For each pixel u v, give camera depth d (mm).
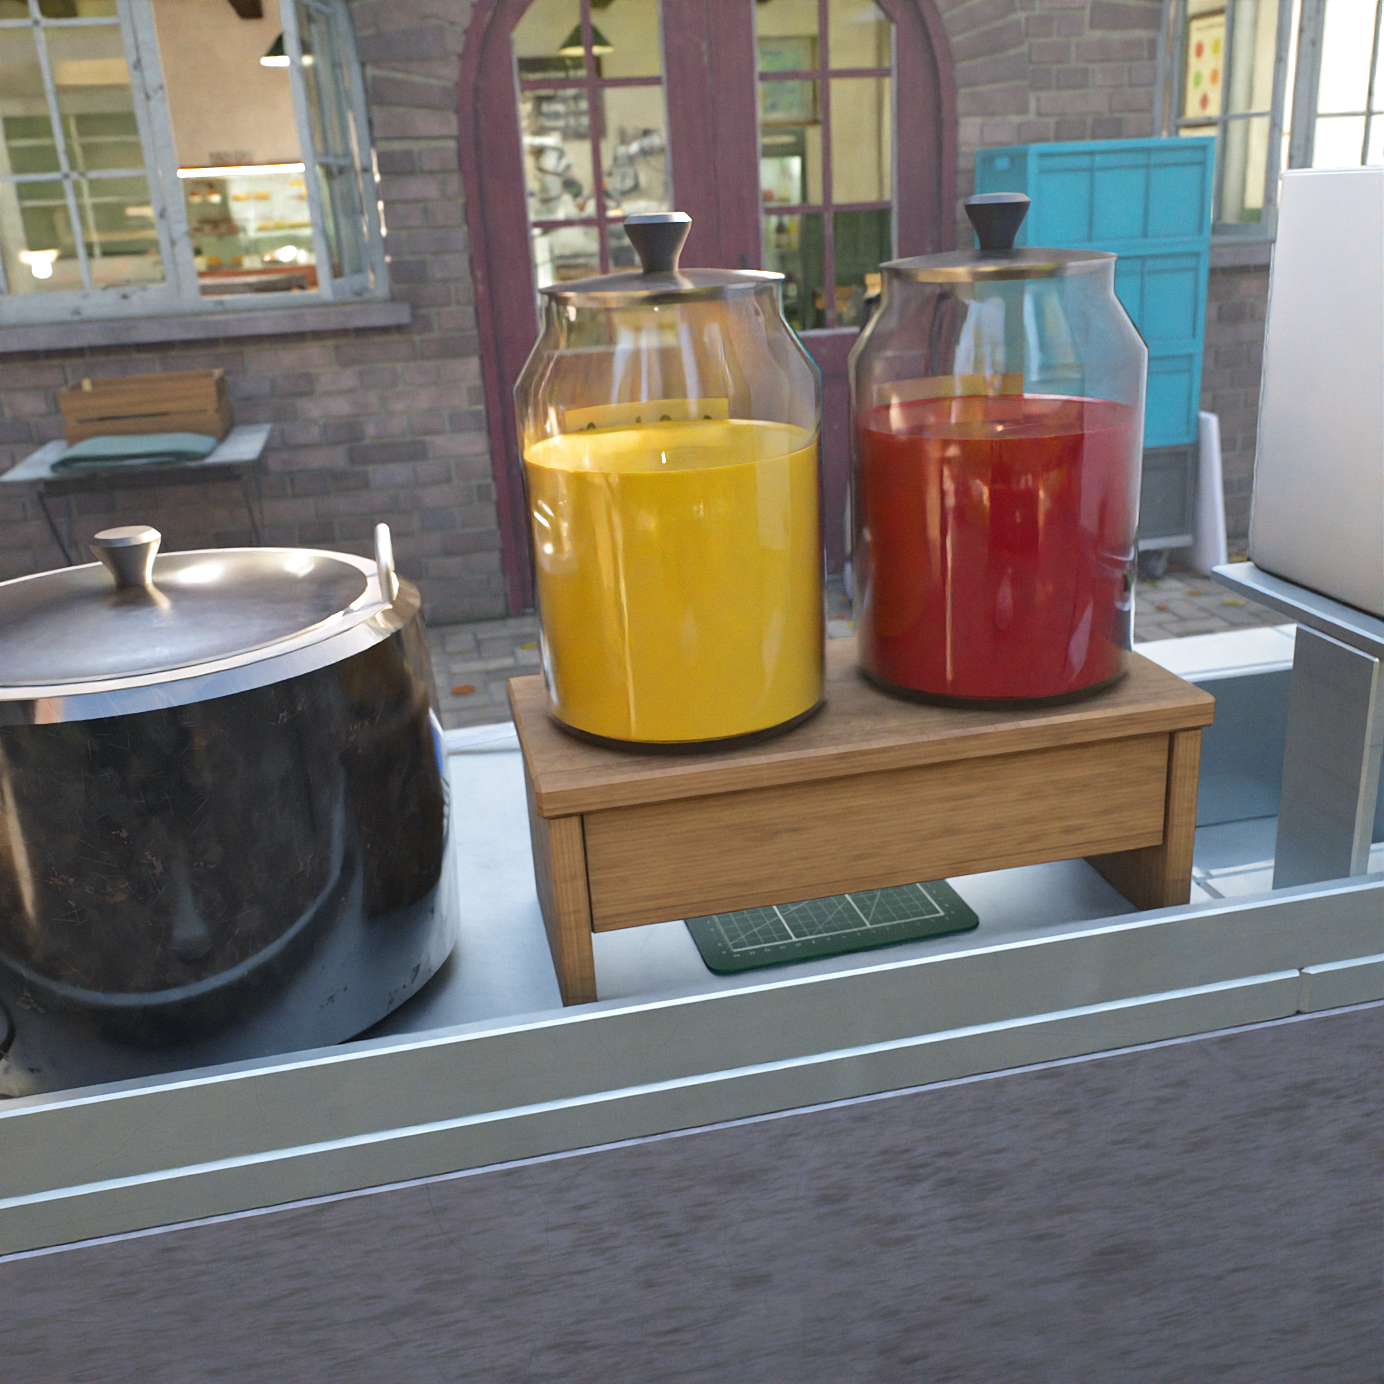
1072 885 937
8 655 709
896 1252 828
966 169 4473
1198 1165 859
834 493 4778
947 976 771
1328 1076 859
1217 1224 879
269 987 732
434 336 4284
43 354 4058
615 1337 802
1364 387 795
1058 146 4064
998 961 775
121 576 785
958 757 791
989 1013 785
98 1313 722
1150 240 4217
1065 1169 836
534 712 850
